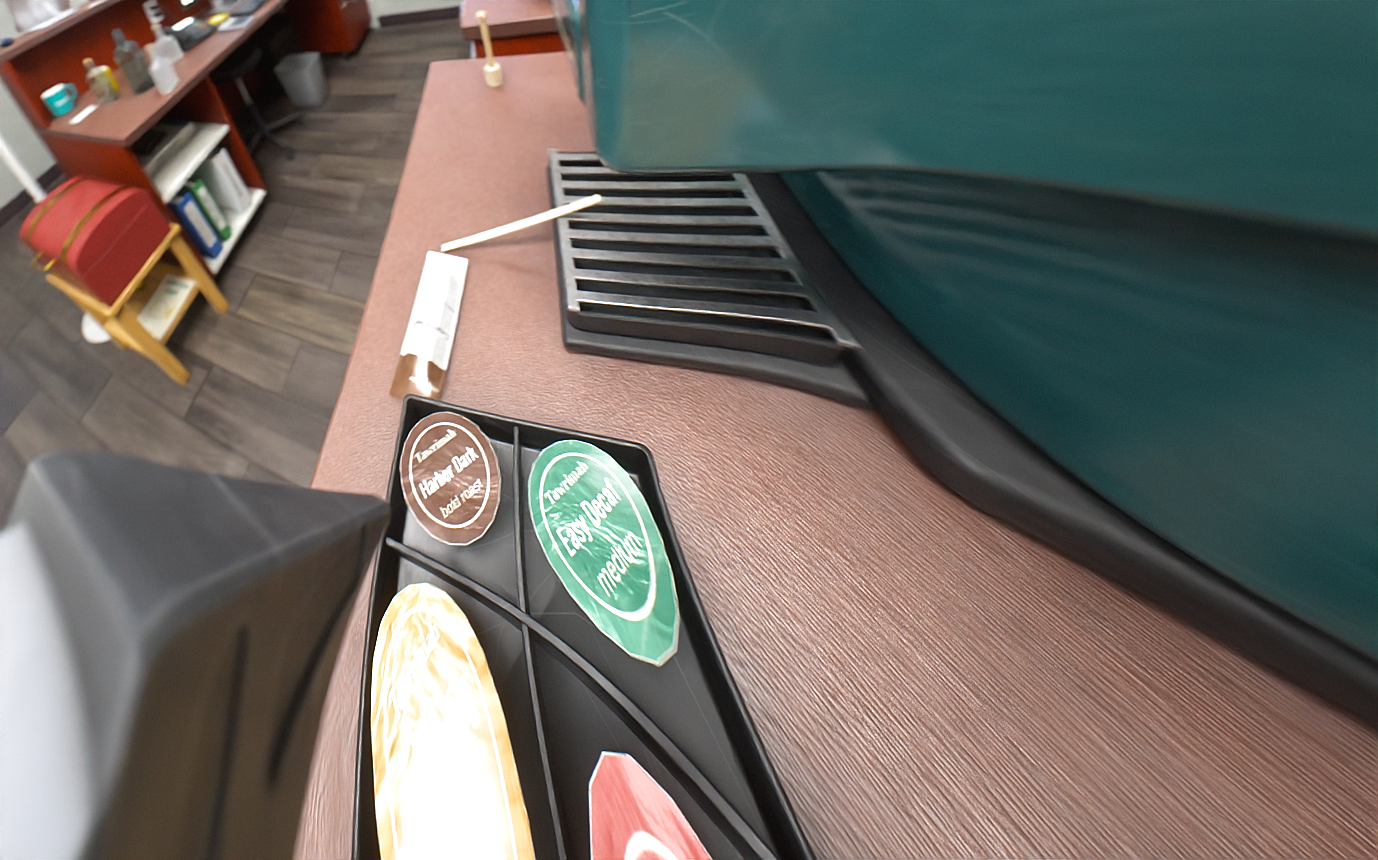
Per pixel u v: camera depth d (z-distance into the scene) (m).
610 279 0.210
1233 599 0.111
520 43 0.647
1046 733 0.111
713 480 0.144
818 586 0.123
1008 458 0.124
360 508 0.052
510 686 0.121
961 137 0.080
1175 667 0.116
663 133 0.115
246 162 1.484
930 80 0.078
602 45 0.115
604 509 0.127
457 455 0.159
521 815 0.095
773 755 0.110
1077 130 0.073
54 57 1.372
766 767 0.098
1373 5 0.060
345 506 0.051
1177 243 0.092
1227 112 0.067
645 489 0.146
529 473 0.167
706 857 0.090
